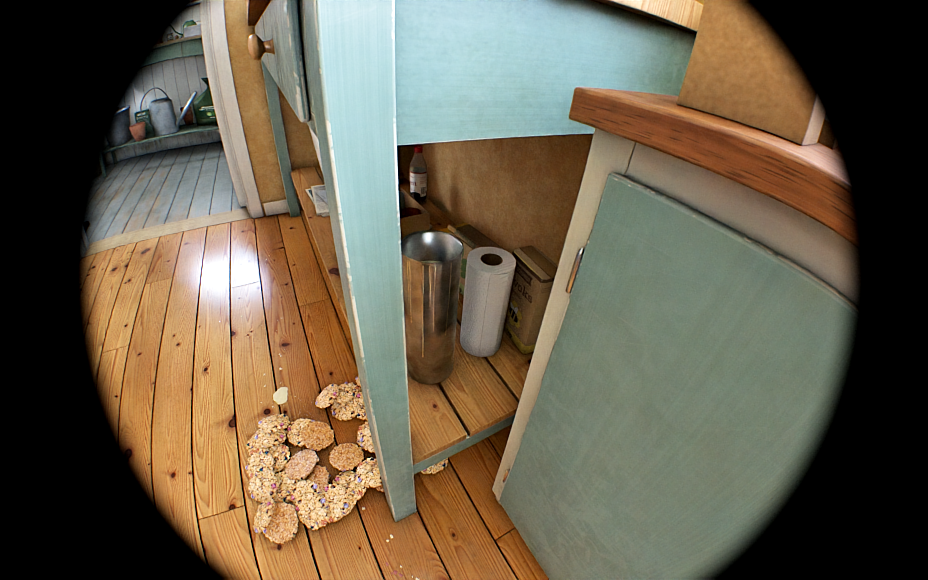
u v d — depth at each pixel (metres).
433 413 0.632
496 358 0.753
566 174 0.836
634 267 0.255
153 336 0.984
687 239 0.213
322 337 1.065
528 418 0.454
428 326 0.586
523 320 0.732
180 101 2.395
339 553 0.605
